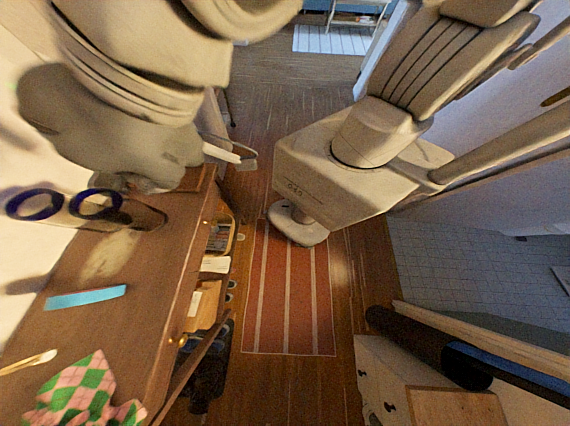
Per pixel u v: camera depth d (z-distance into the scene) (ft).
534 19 0.486
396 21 4.530
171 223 1.320
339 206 1.351
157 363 0.978
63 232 1.210
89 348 0.976
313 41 8.639
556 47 1.764
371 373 2.583
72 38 0.191
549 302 3.627
